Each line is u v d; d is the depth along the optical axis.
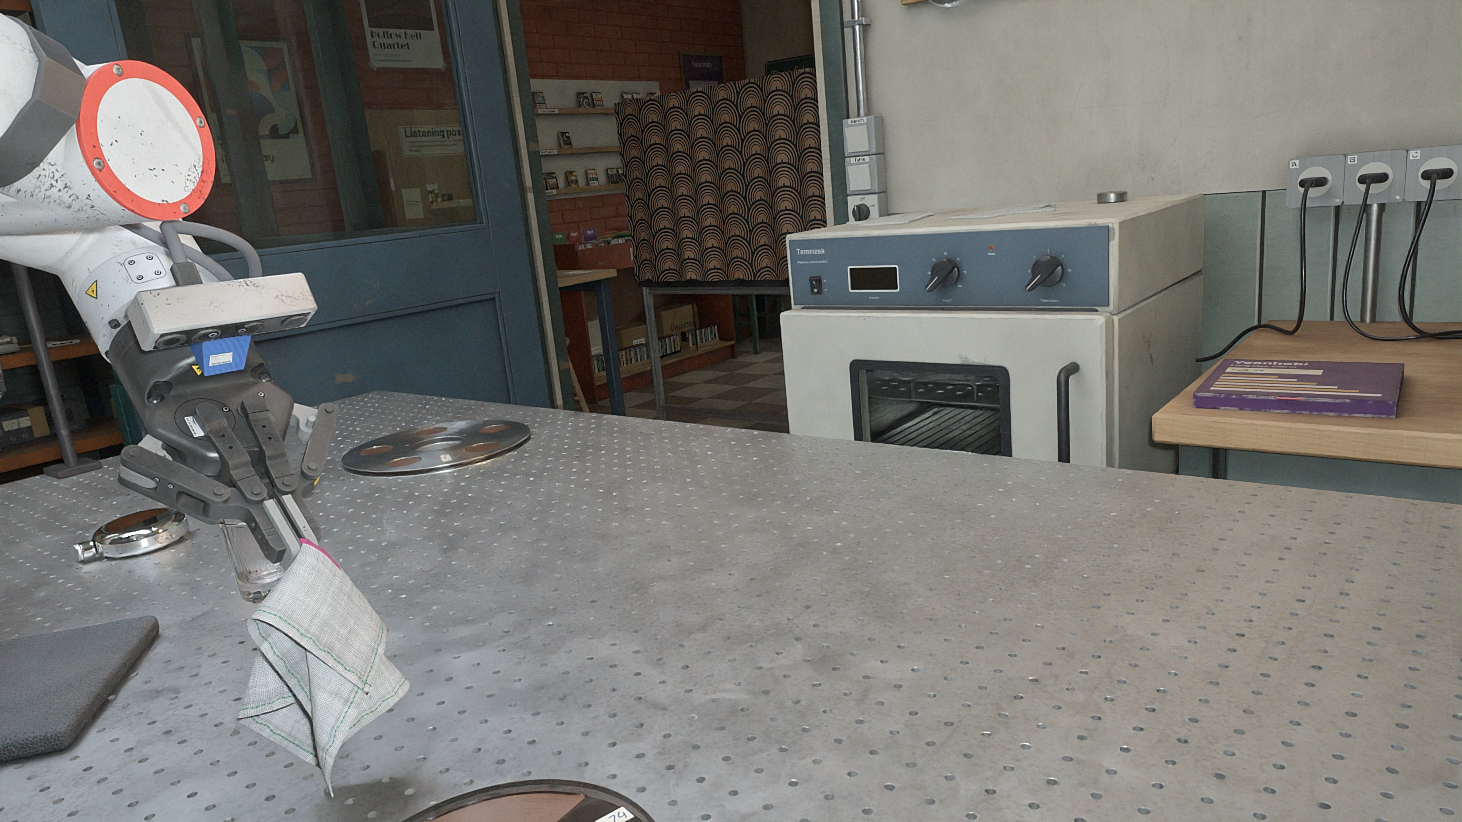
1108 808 0.524
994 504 0.990
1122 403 1.260
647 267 4.054
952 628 0.740
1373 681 0.619
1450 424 0.947
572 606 0.845
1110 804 0.527
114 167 0.481
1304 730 0.576
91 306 0.586
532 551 0.985
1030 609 0.758
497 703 0.695
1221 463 1.118
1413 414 0.989
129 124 0.490
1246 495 0.949
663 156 3.861
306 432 0.610
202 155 0.532
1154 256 1.321
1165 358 1.400
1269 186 1.497
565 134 5.623
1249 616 0.715
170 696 0.755
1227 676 0.640
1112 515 0.931
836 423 1.478
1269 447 1.016
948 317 1.320
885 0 1.806
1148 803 0.525
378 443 1.467
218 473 0.573
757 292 3.748
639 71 6.095
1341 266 1.466
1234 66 1.488
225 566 1.030
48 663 0.788
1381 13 1.364
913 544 0.908
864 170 1.869
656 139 3.856
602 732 0.645
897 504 1.017
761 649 0.736
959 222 1.389
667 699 0.678
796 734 0.621
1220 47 1.493
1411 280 1.419
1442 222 1.379
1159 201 1.411
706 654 0.736
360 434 1.582
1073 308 1.246
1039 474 1.068
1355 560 0.789
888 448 1.219
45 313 3.738
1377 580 0.751
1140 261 1.274
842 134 1.915
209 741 0.683
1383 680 0.619
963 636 0.726
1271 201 1.502
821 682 0.680
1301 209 1.365
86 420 3.785
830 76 1.901
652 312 4.163
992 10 1.690
